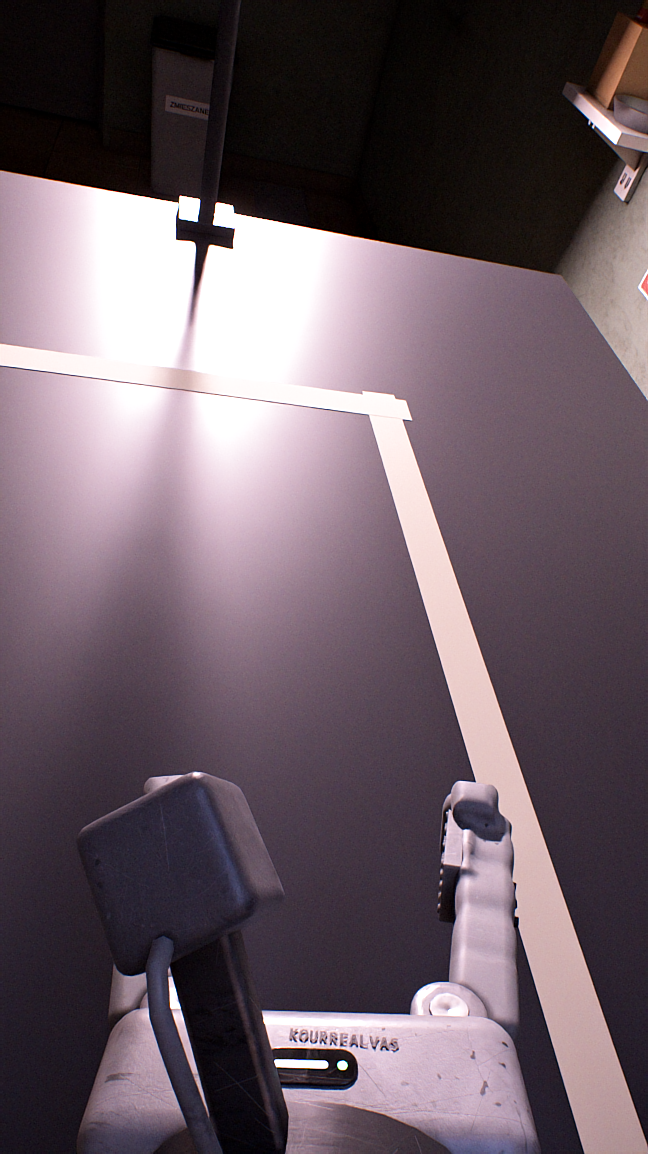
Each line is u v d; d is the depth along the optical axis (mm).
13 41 2992
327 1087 147
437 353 739
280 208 3058
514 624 505
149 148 3083
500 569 540
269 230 847
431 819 393
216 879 113
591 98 1278
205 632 443
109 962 314
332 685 437
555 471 643
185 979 124
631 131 1174
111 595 446
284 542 509
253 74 2937
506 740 438
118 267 714
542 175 1656
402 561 523
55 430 535
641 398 771
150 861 116
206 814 117
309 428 605
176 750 387
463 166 2099
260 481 547
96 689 401
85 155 2990
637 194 1319
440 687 454
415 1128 134
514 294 878
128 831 118
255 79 2950
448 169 2208
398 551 529
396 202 2678
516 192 1772
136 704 400
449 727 435
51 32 2983
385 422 635
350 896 356
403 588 505
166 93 2645
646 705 482
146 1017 162
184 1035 158
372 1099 145
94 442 535
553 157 1614
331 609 477
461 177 2107
